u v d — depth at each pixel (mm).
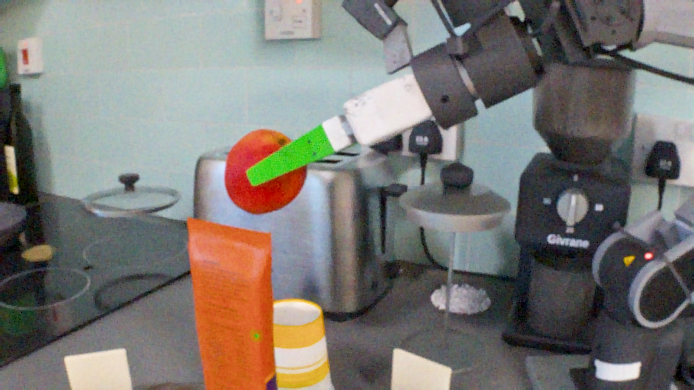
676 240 444
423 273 812
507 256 782
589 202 517
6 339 557
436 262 808
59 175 1227
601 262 458
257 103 921
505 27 356
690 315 600
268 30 841
